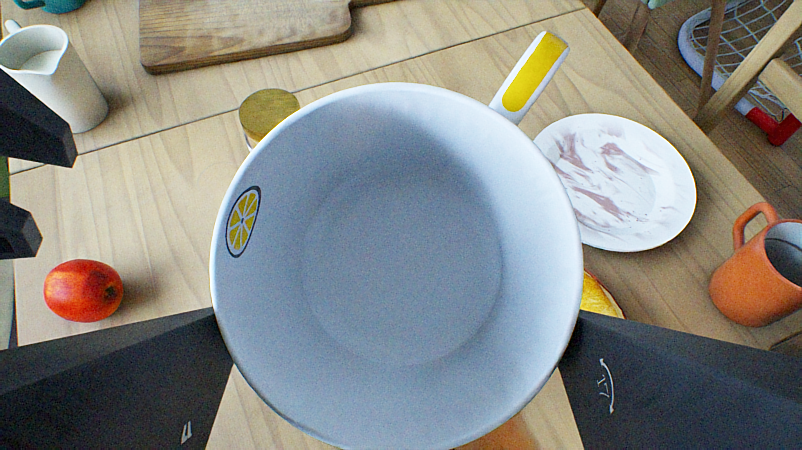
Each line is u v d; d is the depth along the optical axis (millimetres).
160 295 547
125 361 75
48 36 610
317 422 110
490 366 138
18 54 606
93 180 621
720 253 573
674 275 559
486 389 125
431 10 780
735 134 1626
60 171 628
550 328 115
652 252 574
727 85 844
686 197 586
